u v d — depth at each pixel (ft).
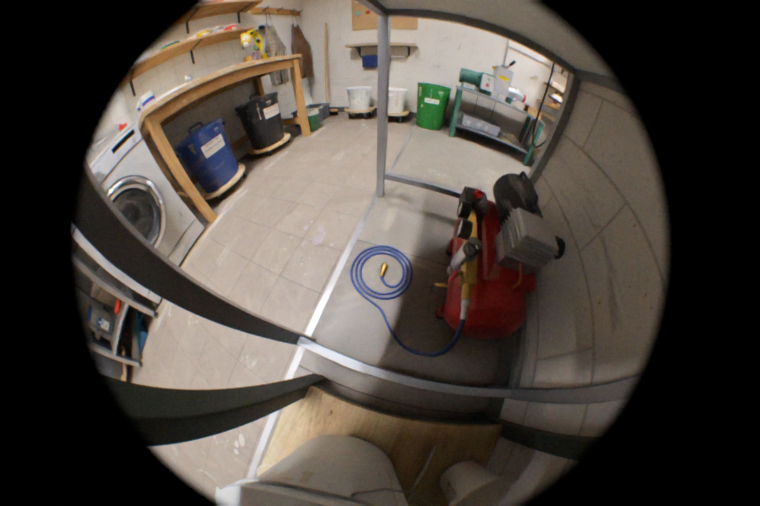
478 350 1.640
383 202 2.962
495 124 4.306
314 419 0.889
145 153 0.938
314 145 4.410
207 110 2.525
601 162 0.494
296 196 3.113
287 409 0.914
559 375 0.607
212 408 0.249
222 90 2.478
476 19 0.485
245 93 3.334
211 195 2.969
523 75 2.611
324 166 3.680
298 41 3.205
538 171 1.513
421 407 1.342
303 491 0.178
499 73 2.642
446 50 3.193
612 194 0.434
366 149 4.117
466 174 3.572
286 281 2.172
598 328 0.436
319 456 0.481
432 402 1.358
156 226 1.532
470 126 4.399
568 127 0.826
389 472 0.463
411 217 2.769
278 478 0.225
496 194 1.371
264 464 0.529
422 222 2.712
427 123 5.013
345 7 2.281
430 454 0.674
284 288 2.116
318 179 3.393
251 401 0.443
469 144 4.697
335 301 2.038
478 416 1.100
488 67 3.089
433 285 2.136
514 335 1.452
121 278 0.859
